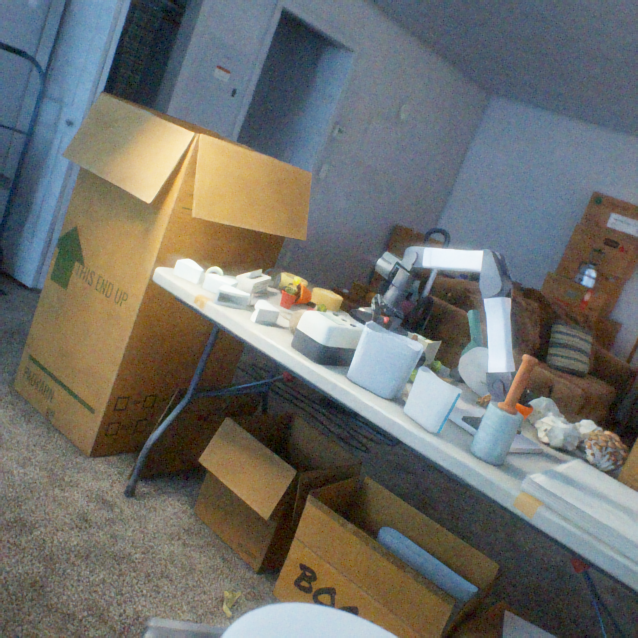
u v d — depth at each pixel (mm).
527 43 4978
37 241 3893
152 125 2380
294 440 2620
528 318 4992
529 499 1557
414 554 2142
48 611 1778
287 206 2665
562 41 4592
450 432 1799
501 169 7440
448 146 7341
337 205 6324
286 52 6088
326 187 6100
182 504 2474
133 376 2512
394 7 5467
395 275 2120
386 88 6159
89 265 2558
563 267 6562
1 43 3447
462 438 1790
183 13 4860
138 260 2412
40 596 1806
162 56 5013
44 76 3625
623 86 5105
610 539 1480
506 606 2111
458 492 3510
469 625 1940
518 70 5933
